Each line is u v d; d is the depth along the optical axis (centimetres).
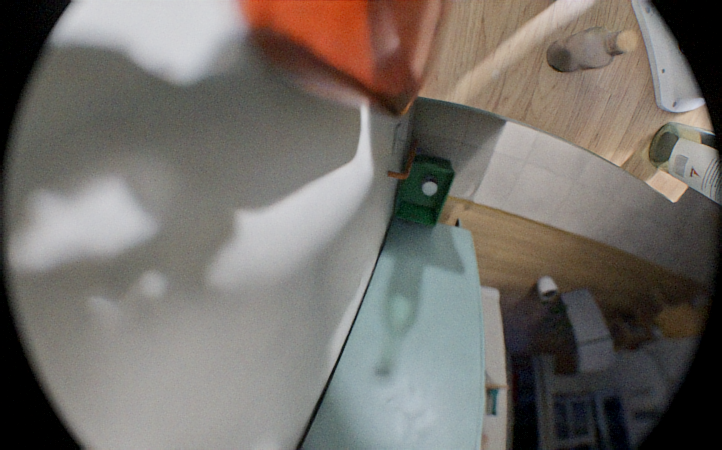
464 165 100.3
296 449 30.7
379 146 36.5
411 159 69.2
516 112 15.7
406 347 57.2
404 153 101.5
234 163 7.4
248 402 10.5
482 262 140.8
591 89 9.3
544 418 132.9
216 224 7.2
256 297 11.1
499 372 92.9
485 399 79.2
